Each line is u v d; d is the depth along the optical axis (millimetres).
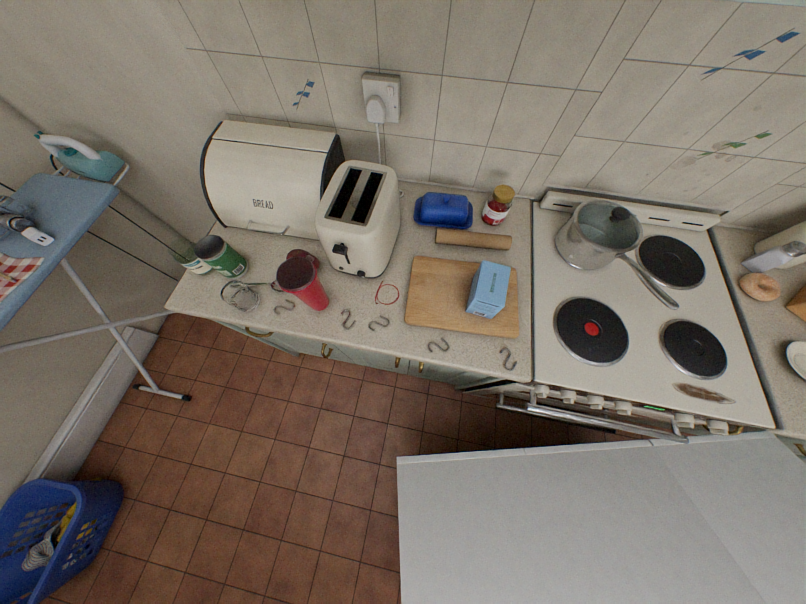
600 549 569
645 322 661
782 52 443
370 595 1106
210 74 669
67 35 659
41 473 1160
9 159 935
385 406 1410
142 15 586
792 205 679
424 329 649
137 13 585
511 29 483
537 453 713
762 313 661
